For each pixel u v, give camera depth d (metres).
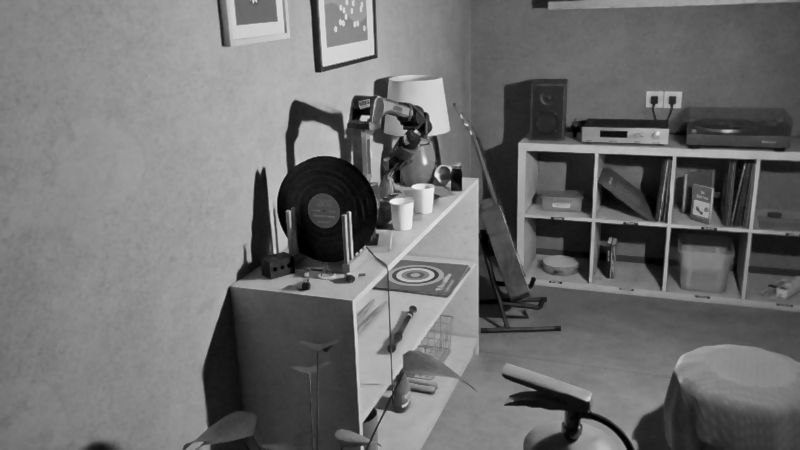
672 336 3.390
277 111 2.185
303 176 2.089
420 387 2.810
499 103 4.191
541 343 3.362
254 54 2.045
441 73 3.694
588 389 2.971
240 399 2.107
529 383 1.573
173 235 1.764
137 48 1.602
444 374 1.491
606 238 4.206
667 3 3.571
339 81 2.575
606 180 3.793
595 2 3.678
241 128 2.009
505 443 2.639
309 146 2.395
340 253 2.102
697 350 2.537
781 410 2.200
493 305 3.779
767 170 3.821
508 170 4.286
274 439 2.106
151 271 1.698
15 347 1.358
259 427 2.112
